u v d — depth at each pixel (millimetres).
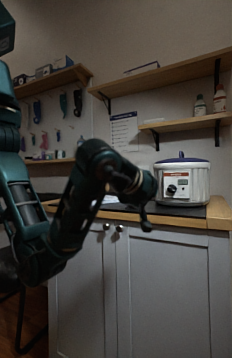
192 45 1094
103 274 766
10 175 437
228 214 584
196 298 601
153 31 1199
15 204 402
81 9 1459
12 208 398
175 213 616
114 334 741
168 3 1153
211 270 572
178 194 688
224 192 1037
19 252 375
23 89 1613
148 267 674
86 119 1446
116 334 737
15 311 1420
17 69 1841
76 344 844
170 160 715
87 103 1437
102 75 1387
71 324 855
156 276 661
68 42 1530
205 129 1073
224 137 1030
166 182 708
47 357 1065
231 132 1014
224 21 1019
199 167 678
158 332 663
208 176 726
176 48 1136
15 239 393
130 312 710
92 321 799
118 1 1310
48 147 1647
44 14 1645
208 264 576
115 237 734
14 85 1659
